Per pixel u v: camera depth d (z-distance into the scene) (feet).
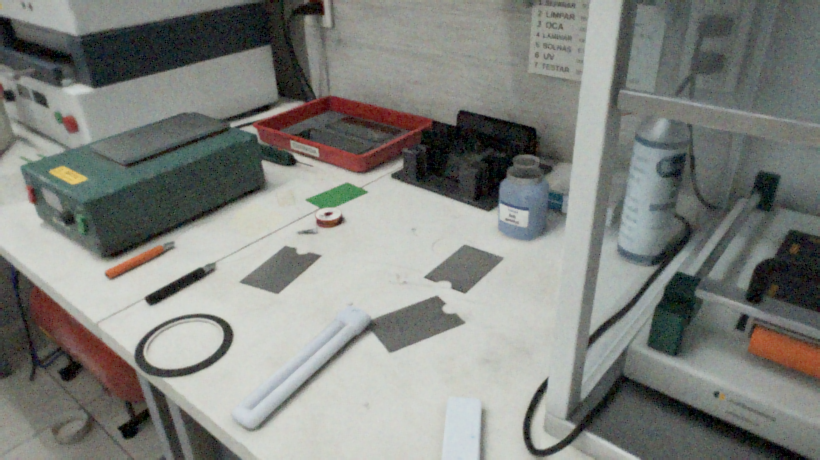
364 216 2.872
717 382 1.568
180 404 1.956
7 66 3.739
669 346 1.641
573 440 1.606
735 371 1.592
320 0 4.001
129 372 4.688
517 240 2.638
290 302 2.306
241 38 3.889
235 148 2.933
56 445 5.090
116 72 3.362
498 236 2.672
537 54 3.166
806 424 1.456
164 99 3.622
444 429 1.752
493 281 2.379
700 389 1.606
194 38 3.647
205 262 2.570
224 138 2.976
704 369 1.603
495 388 1.885
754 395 1.521
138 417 5.207
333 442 1.726
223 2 3.718
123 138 2.913
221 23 3.751
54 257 2.647
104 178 2.615
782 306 1.532
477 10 3.309
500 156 2.986
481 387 1.891
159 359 2.053
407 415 1.803
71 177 2.634
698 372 1.597
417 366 1.982
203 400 1.883
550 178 3.158
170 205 2.745
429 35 3.586
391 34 3.772
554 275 2.400
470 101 3.587
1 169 3.510
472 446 1.646
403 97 3.920
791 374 1.576
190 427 2.521
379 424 1.777
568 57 3.061
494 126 3.227
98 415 5.366
